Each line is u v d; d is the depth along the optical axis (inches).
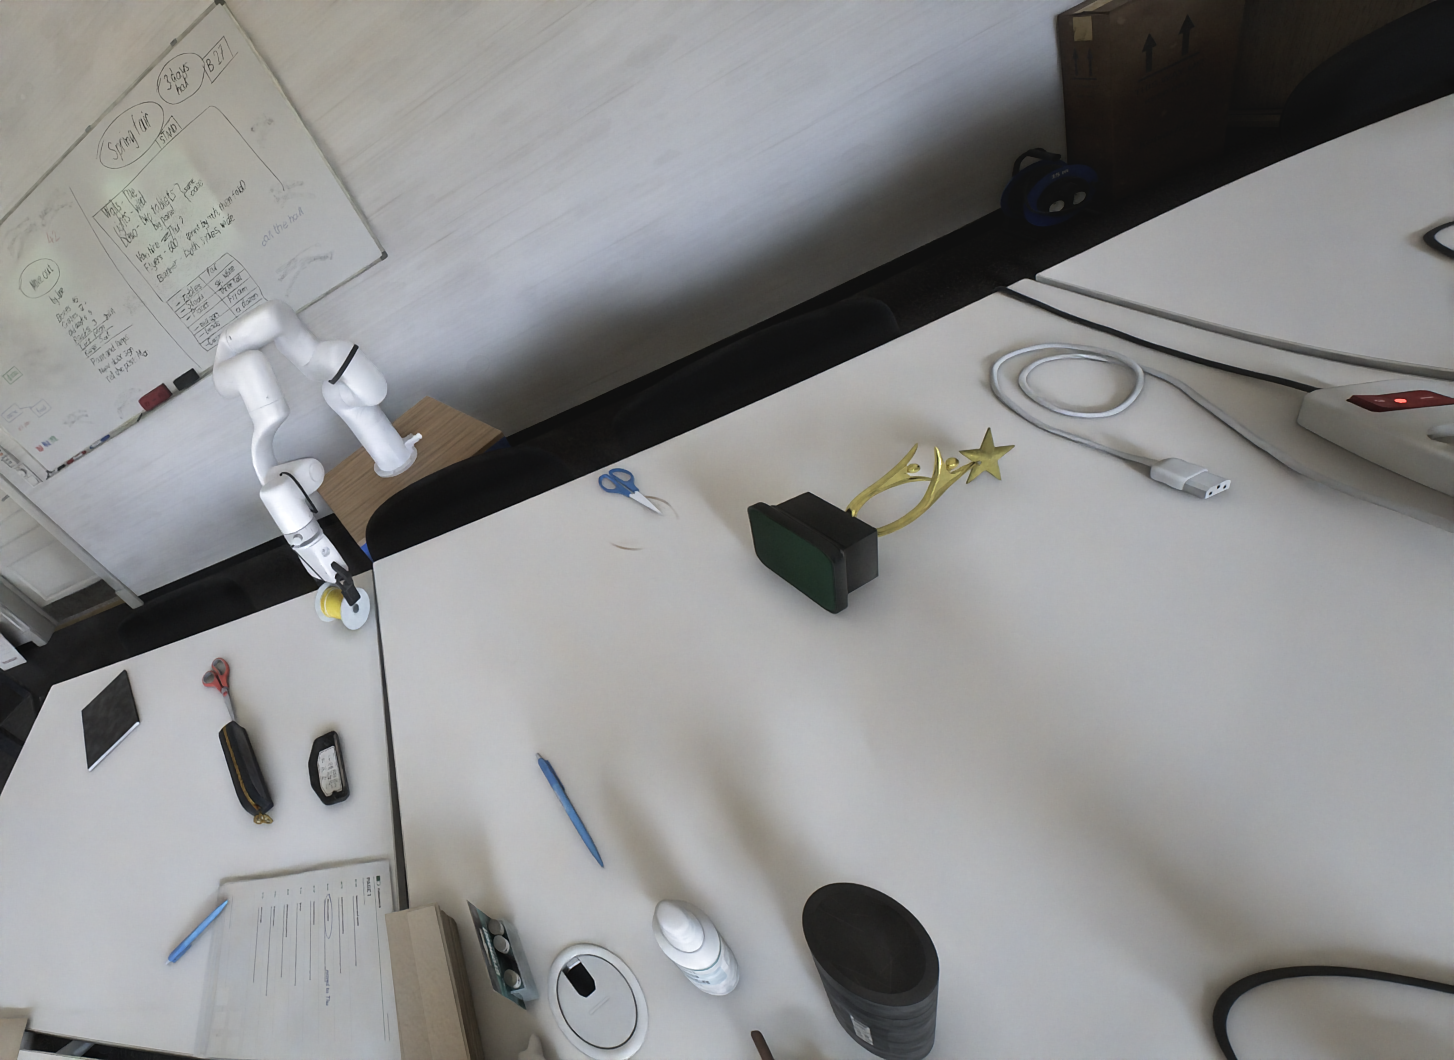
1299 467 15.36
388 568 44.64
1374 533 13.77
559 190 66.87
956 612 20.04
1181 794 13.06
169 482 105.26
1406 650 12.32
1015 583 19.28
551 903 22.01
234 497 104.63
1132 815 13.43
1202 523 16.37
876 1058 13.56
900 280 63.05
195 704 48.07
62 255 82.17
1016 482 21.52
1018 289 27.16
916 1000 9.92
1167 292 21.56
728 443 33.16
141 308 84.96
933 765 17.45
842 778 18.96
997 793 15.82
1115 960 12.00
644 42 56.94
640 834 21.89
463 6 58.28
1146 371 20.41
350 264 75.88
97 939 35.33
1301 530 14.66
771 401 33.25
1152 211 46.91
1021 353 24.90
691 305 71.48
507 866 24.10
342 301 79.82
